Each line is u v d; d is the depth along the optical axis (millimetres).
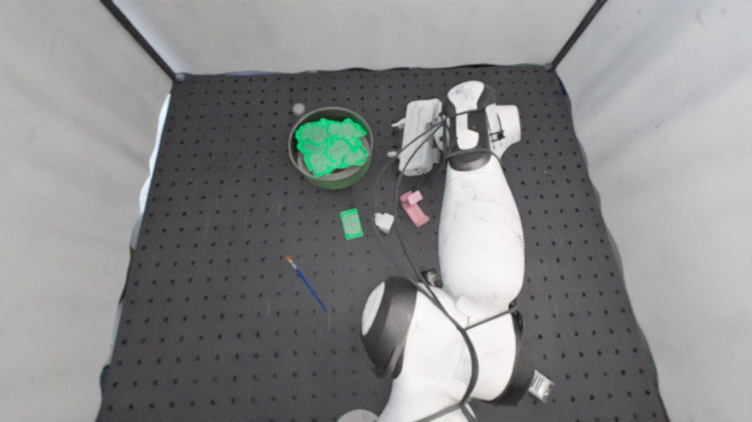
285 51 959
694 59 624
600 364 753
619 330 782
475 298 323
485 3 852
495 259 310
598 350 769
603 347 767
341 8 841
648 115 737
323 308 786
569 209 895
